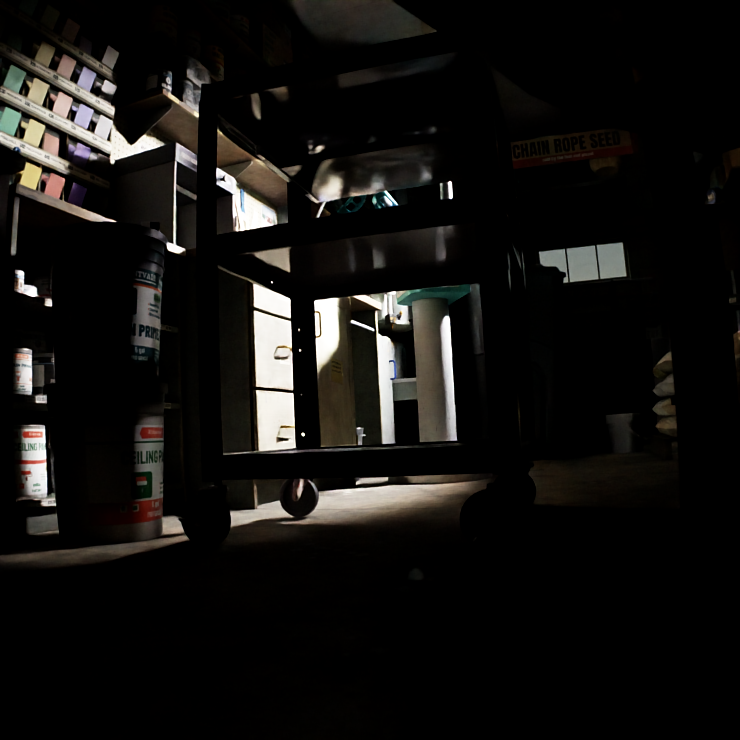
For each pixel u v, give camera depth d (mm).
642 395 5459
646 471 2579
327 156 1713
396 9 3881
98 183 2349
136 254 1554
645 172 6728
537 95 946
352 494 2523
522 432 1739
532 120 5515
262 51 3320
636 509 549
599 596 465
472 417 4251
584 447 5265
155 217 2389
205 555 1297
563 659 598
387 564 1148
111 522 1448
